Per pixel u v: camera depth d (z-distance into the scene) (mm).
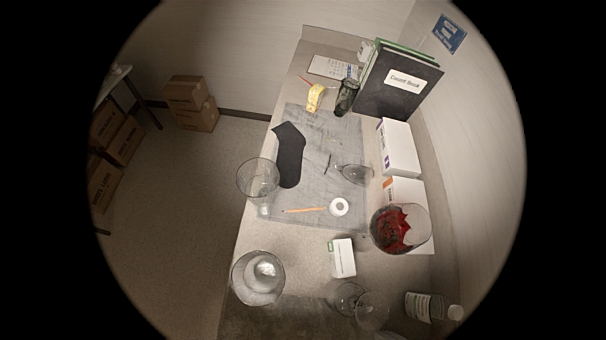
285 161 573
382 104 686
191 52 1186
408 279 446
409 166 566
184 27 999
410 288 433
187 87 1260
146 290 942
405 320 387
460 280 376
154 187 1327
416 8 741
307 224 493
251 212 488
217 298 1029
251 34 1066
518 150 284
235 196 1407
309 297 400
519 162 280
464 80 467
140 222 1167
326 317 380
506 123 320
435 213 504
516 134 291
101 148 1102
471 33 412
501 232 299
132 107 1606
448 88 545
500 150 336
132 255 1034
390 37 974
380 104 688
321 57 948
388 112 716
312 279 424
